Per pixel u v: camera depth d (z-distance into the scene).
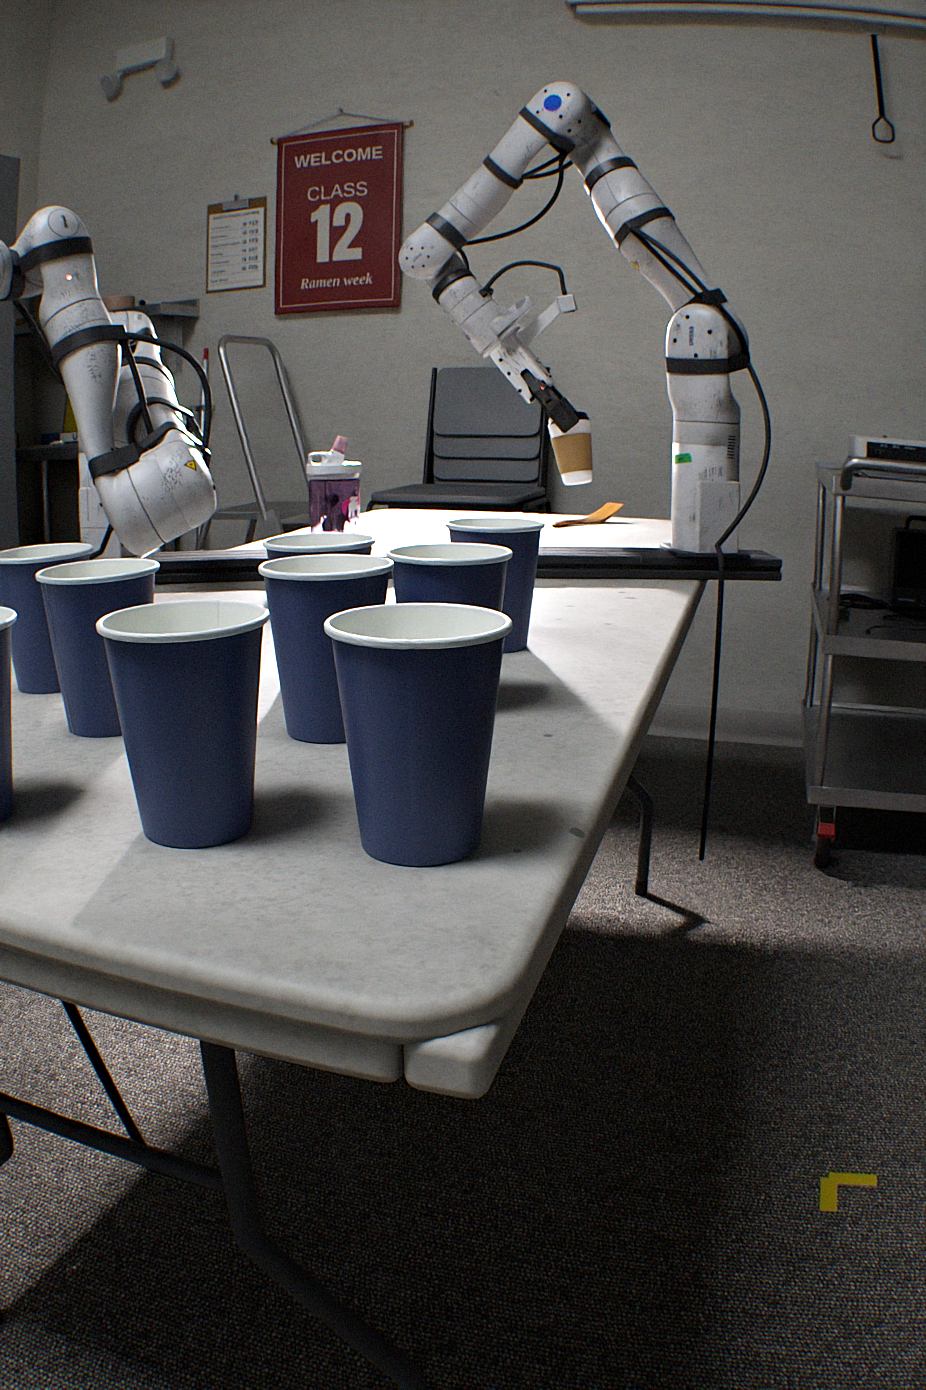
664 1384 0.892
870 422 2.698
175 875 0.481
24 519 3.564
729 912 1.993
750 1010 1.640
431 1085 0.384
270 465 3.292
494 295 2.934
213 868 0.490
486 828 0.542
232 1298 1.025
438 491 2.677
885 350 2.629
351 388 3.143
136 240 3.228
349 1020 0.383
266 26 2.886
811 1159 1.250
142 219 3.201
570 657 0.911
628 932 1.929
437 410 2.973
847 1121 1.322
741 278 2.704
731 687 3.025
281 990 0.391
